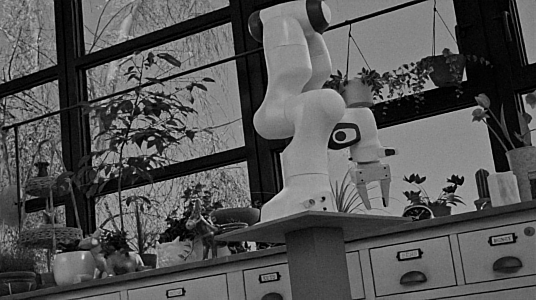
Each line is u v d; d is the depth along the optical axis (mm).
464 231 2555
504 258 2469
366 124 2723
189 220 3033
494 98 3120
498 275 2485
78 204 4044
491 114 3116
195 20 3872
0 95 4474
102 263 3276
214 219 3263
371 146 2733
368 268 2689
